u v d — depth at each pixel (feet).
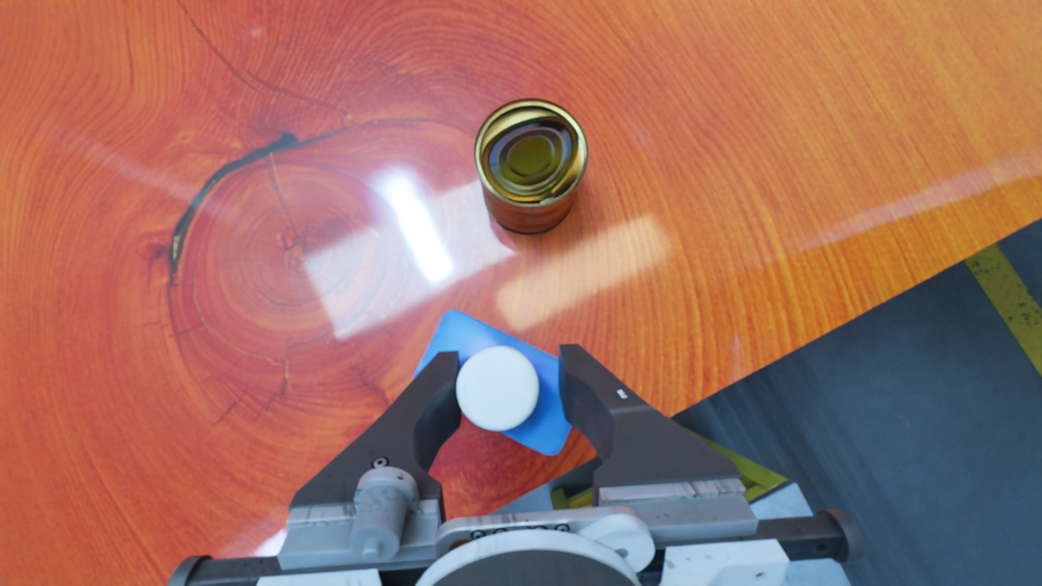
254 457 1.118
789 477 3.598
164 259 1.189
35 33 1.281
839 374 3.705
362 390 1.139
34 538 1.096
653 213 1.196
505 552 0.307
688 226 1.191
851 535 0.385
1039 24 1.262
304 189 1.212
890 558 3.510
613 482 0.416
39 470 1.118
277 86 1.254
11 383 1.148
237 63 1.264
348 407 1.133
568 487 3.600
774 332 1.151
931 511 3.555
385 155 1.224
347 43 1.270
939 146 1.216
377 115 1.240
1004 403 3.664
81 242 1.197
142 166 1.225
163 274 1.183
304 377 1.144
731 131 1.226
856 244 1.181
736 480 0.416
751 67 1.251
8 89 1.258
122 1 1.293
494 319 1.161
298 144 1.230
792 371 3.711
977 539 3.525
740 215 1.194
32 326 1.167
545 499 3.588
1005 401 3.666
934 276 3.810
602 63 1.256
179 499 1.106
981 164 1.208
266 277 1.180
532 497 3.591
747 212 1.195
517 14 1.278
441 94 1.247
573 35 1.268
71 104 1.251
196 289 1.177
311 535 0.387
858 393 3.683
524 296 1.168
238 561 0.386
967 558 3.506
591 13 1.277
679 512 0.394
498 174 0.910
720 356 1.144
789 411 3.667
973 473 3.592
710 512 0.393
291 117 1.241
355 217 1.201
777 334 1.150
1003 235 1.181
